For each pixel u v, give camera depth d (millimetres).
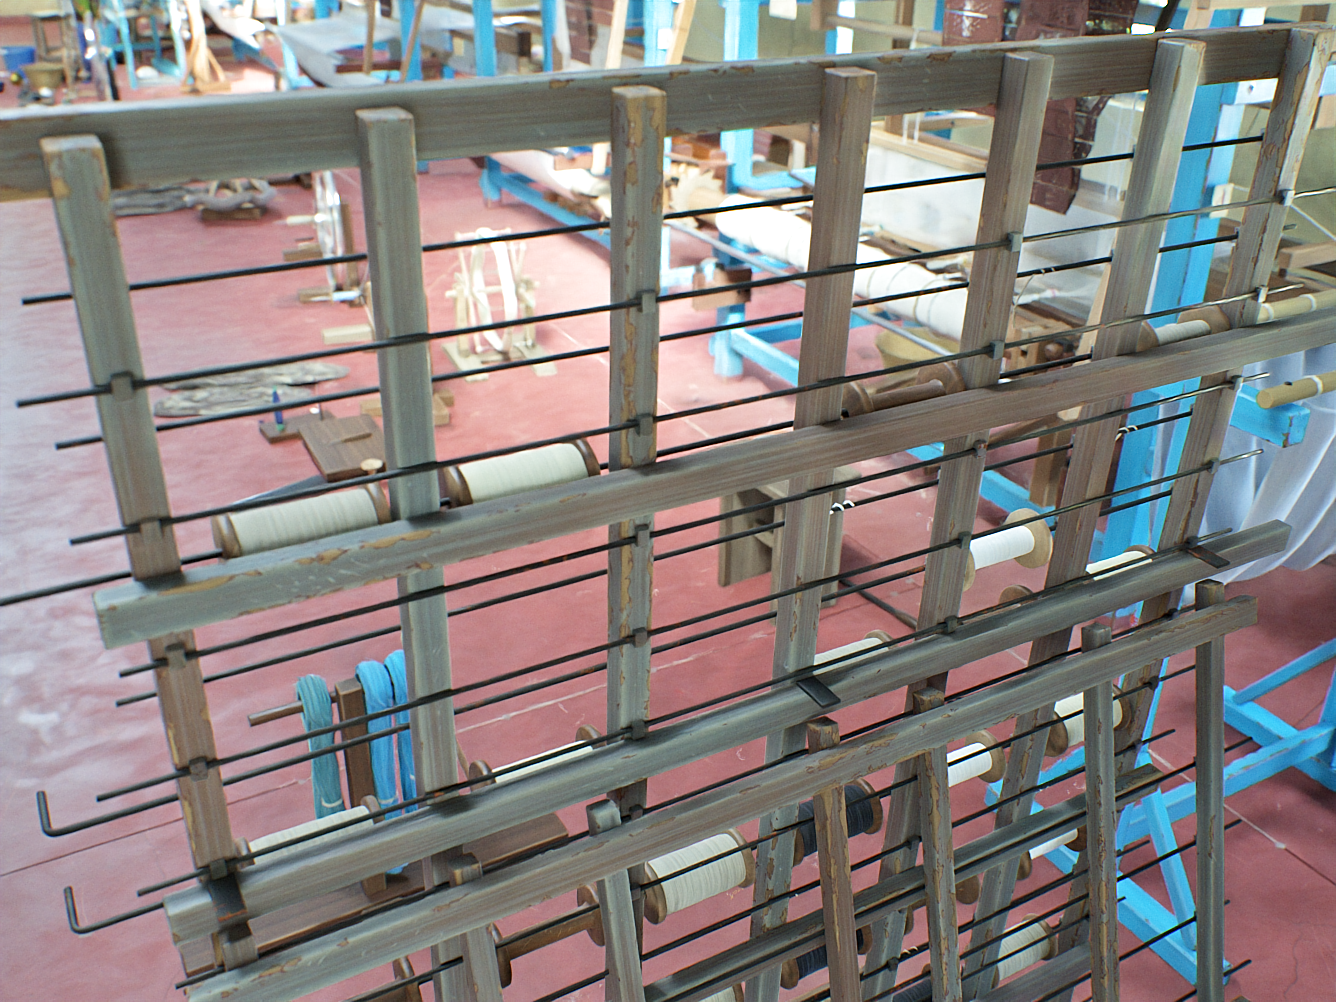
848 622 3390
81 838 2605
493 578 906
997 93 985
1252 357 1230
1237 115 2776
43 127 667
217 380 4662
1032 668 1309
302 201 7376
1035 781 1423
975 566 1221
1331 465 2088
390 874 2459
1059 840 1550
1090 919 1363
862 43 6512
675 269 5713
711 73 852
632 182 826
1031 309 3396
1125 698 1466
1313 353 2399
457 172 8110
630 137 811
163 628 775
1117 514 3257
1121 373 1138
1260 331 1226
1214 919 1441
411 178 750
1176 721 3020
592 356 5164
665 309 5716
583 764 1025
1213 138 2772
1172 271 2942
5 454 4245
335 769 2265
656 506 931
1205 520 2354
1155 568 1326
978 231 1036
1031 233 3848
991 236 1024
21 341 5216
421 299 788
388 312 781
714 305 4677
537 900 974
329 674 3139
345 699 2197
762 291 5976
